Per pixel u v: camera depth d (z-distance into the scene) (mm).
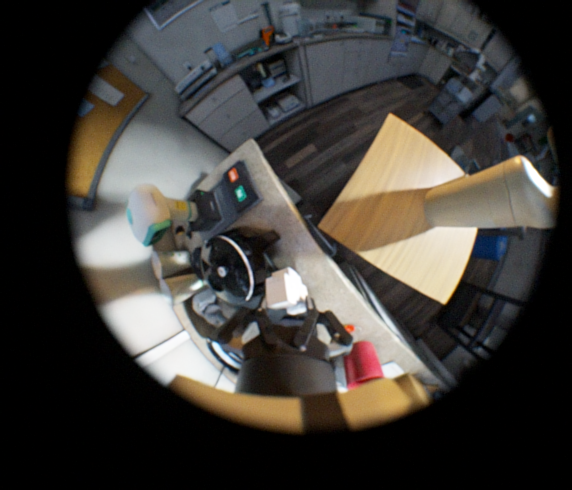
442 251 160
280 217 230
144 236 64
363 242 195
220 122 866
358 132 1297
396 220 197
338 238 202
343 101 1465
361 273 919
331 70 989
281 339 59
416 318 628
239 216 234
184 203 159
